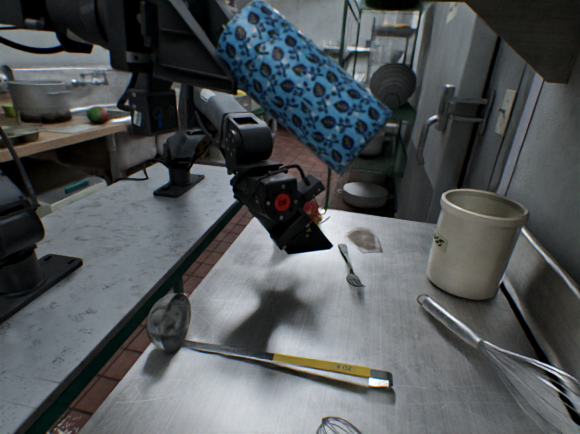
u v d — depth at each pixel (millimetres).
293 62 239
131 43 264
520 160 772
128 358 1519
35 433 379
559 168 613
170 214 839
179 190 962
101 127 1699
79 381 436
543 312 538
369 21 5942
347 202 2885
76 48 340
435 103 1423
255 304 570
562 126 623
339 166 254
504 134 882
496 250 563
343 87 240
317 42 6257
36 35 2050
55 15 305
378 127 237
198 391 418
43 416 387
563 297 493
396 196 3176
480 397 430
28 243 503
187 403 403
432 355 489
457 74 1104
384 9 3213
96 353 459
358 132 237
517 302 610
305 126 249
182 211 859
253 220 864
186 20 244
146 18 256
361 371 435
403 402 418
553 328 507
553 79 635
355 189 2900
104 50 2570
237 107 589
